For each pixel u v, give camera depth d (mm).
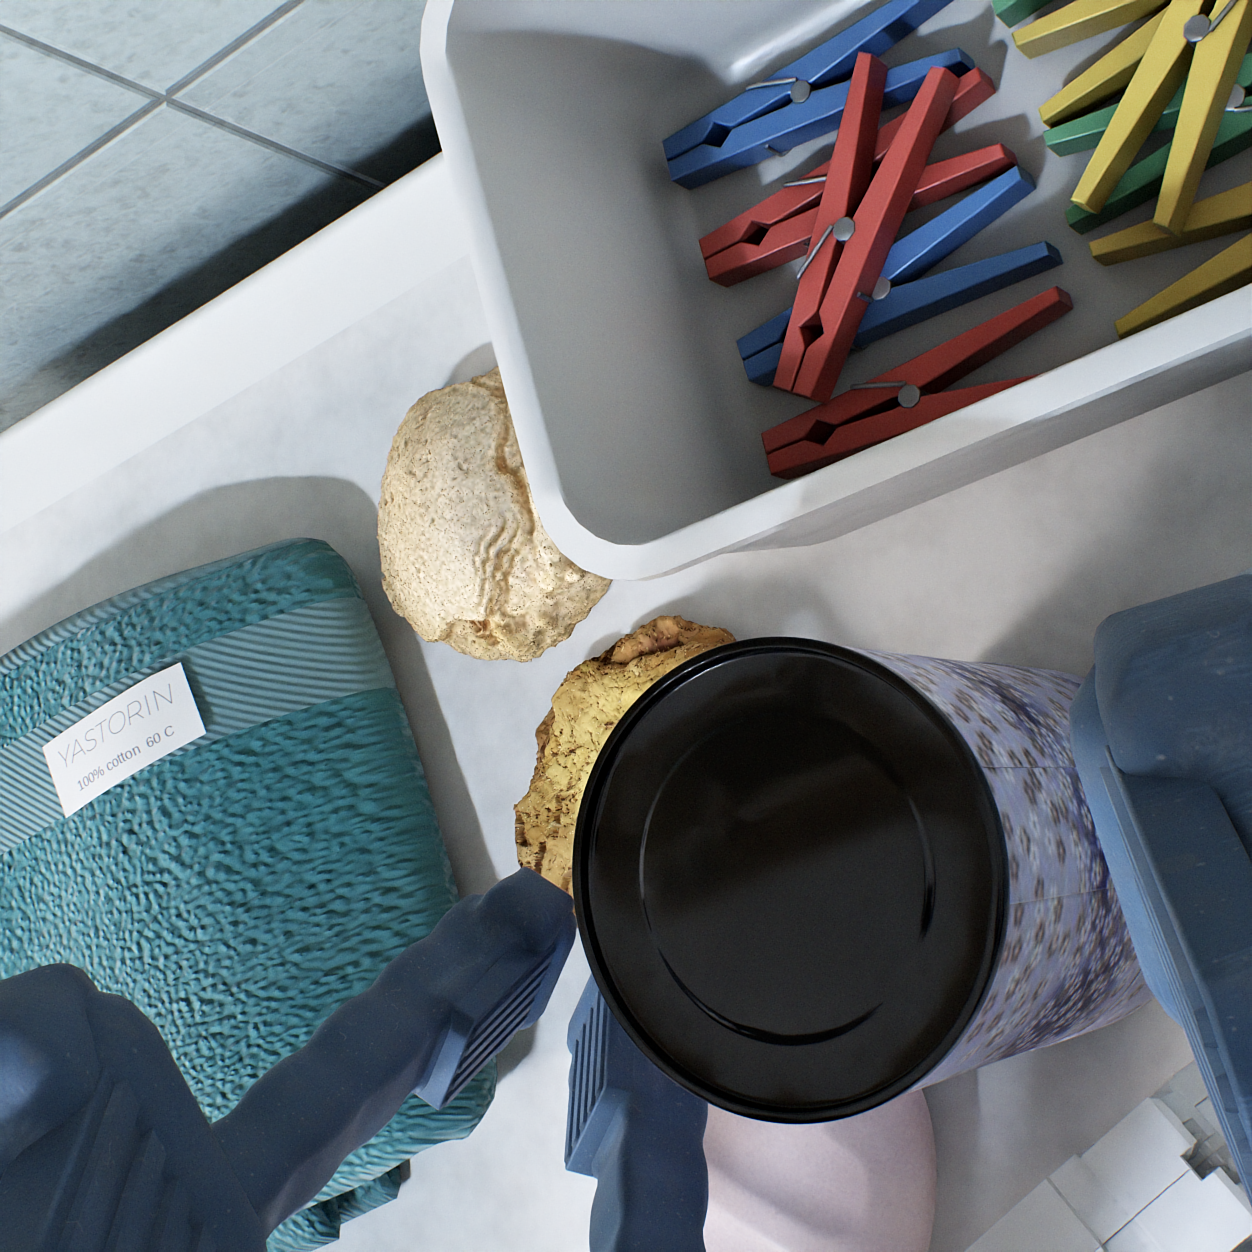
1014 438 373
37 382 694
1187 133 377
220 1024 459
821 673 305
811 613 437
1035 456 405
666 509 411
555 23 425
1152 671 130
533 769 475
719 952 311
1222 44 374
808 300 417
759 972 307
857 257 411
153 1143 149
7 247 604
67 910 486
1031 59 415
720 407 445
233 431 533
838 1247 392
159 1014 467
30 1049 141
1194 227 384
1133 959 352
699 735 315
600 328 417
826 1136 396
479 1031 360
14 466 578
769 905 306
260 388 529
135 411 553
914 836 294
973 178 414
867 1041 297
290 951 459
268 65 552
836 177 415
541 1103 468
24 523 574
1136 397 372
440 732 490
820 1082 301
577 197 428
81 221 601
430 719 492
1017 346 413
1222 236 392
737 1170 403
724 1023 310
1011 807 295
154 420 549
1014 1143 406
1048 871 303
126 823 477
